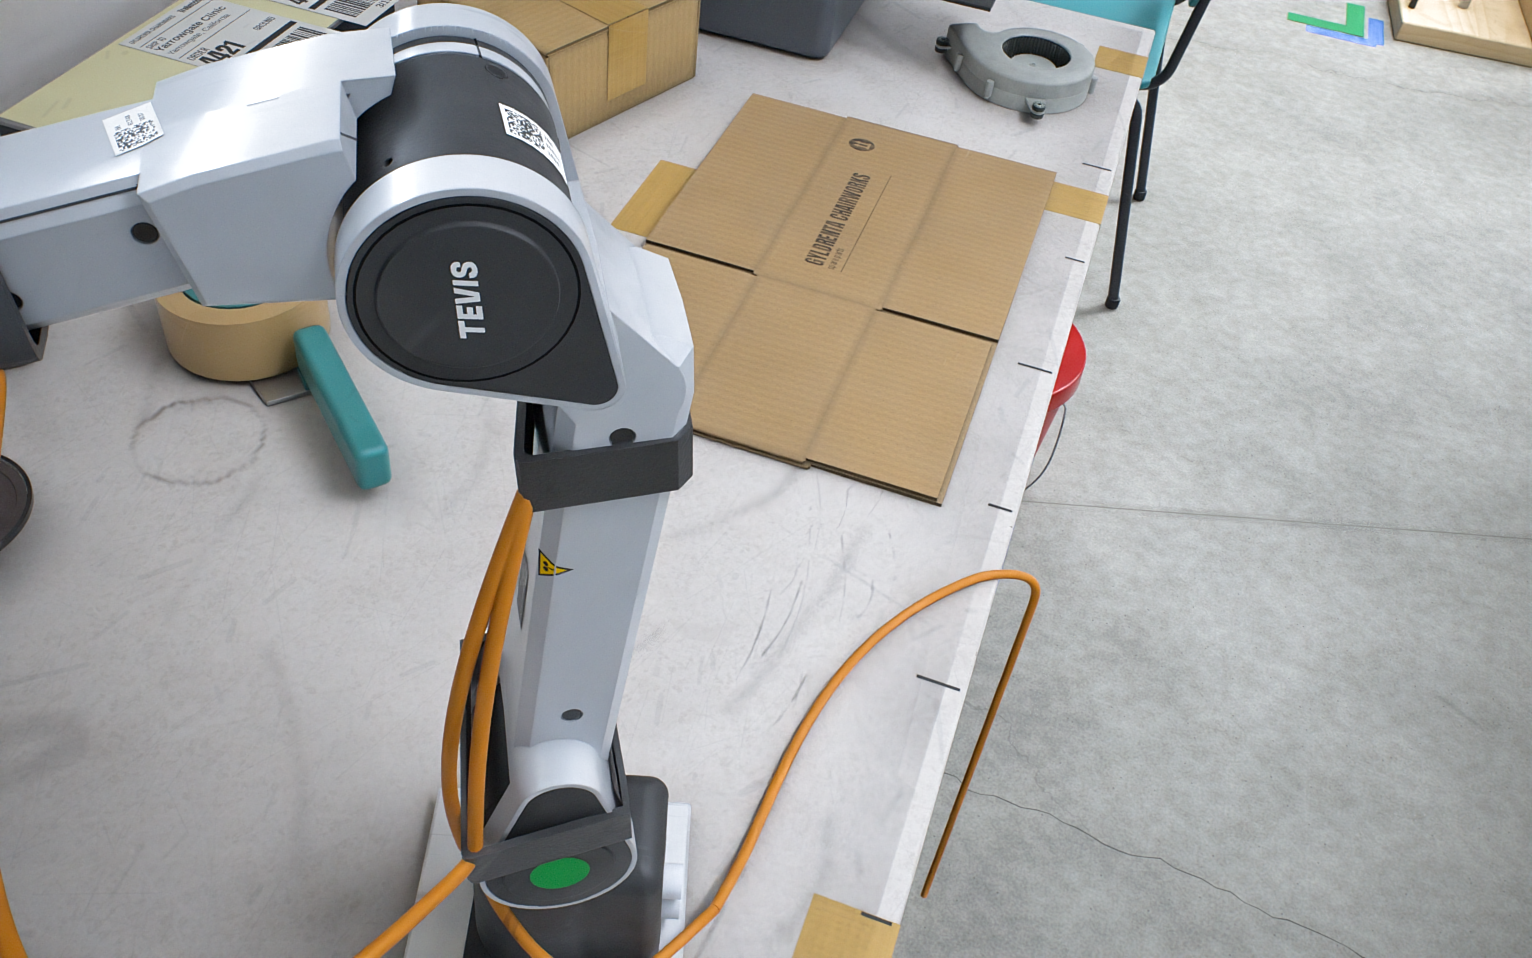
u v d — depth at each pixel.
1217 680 1.942
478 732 0.447
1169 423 2.341
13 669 0.724
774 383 0.938
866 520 0.862
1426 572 2.138
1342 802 1.812
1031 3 1.427
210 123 0.321
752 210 1.088
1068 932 1.641
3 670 0.723
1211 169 2.971
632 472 0.404
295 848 0.665
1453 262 2.791
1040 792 1.780
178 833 0.665
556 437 0.395
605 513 0.416
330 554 0.801
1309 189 2.948
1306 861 1.742
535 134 0.340
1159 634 1.994
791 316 0.994
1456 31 3.478
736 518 0.852
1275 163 3.016
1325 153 3.068
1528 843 1.792
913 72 1.294
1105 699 1.899
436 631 0.768
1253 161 3.013
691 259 1.033
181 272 0.329
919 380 0.954
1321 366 2.497
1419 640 2.033
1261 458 2.297
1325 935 1.669
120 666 0.732
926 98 1.260
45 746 0.693
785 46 1.286
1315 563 2.129
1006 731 1.845
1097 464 2.249
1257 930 1.665
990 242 1.086
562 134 0.386
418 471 0.856
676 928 0.642
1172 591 2.059
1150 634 1.993
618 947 0.603
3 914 0.317
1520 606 2.103
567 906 0.572
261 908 0.642
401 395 0.905
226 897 0.644
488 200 0.306
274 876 0.654
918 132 1.214
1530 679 1.998
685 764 0.720
